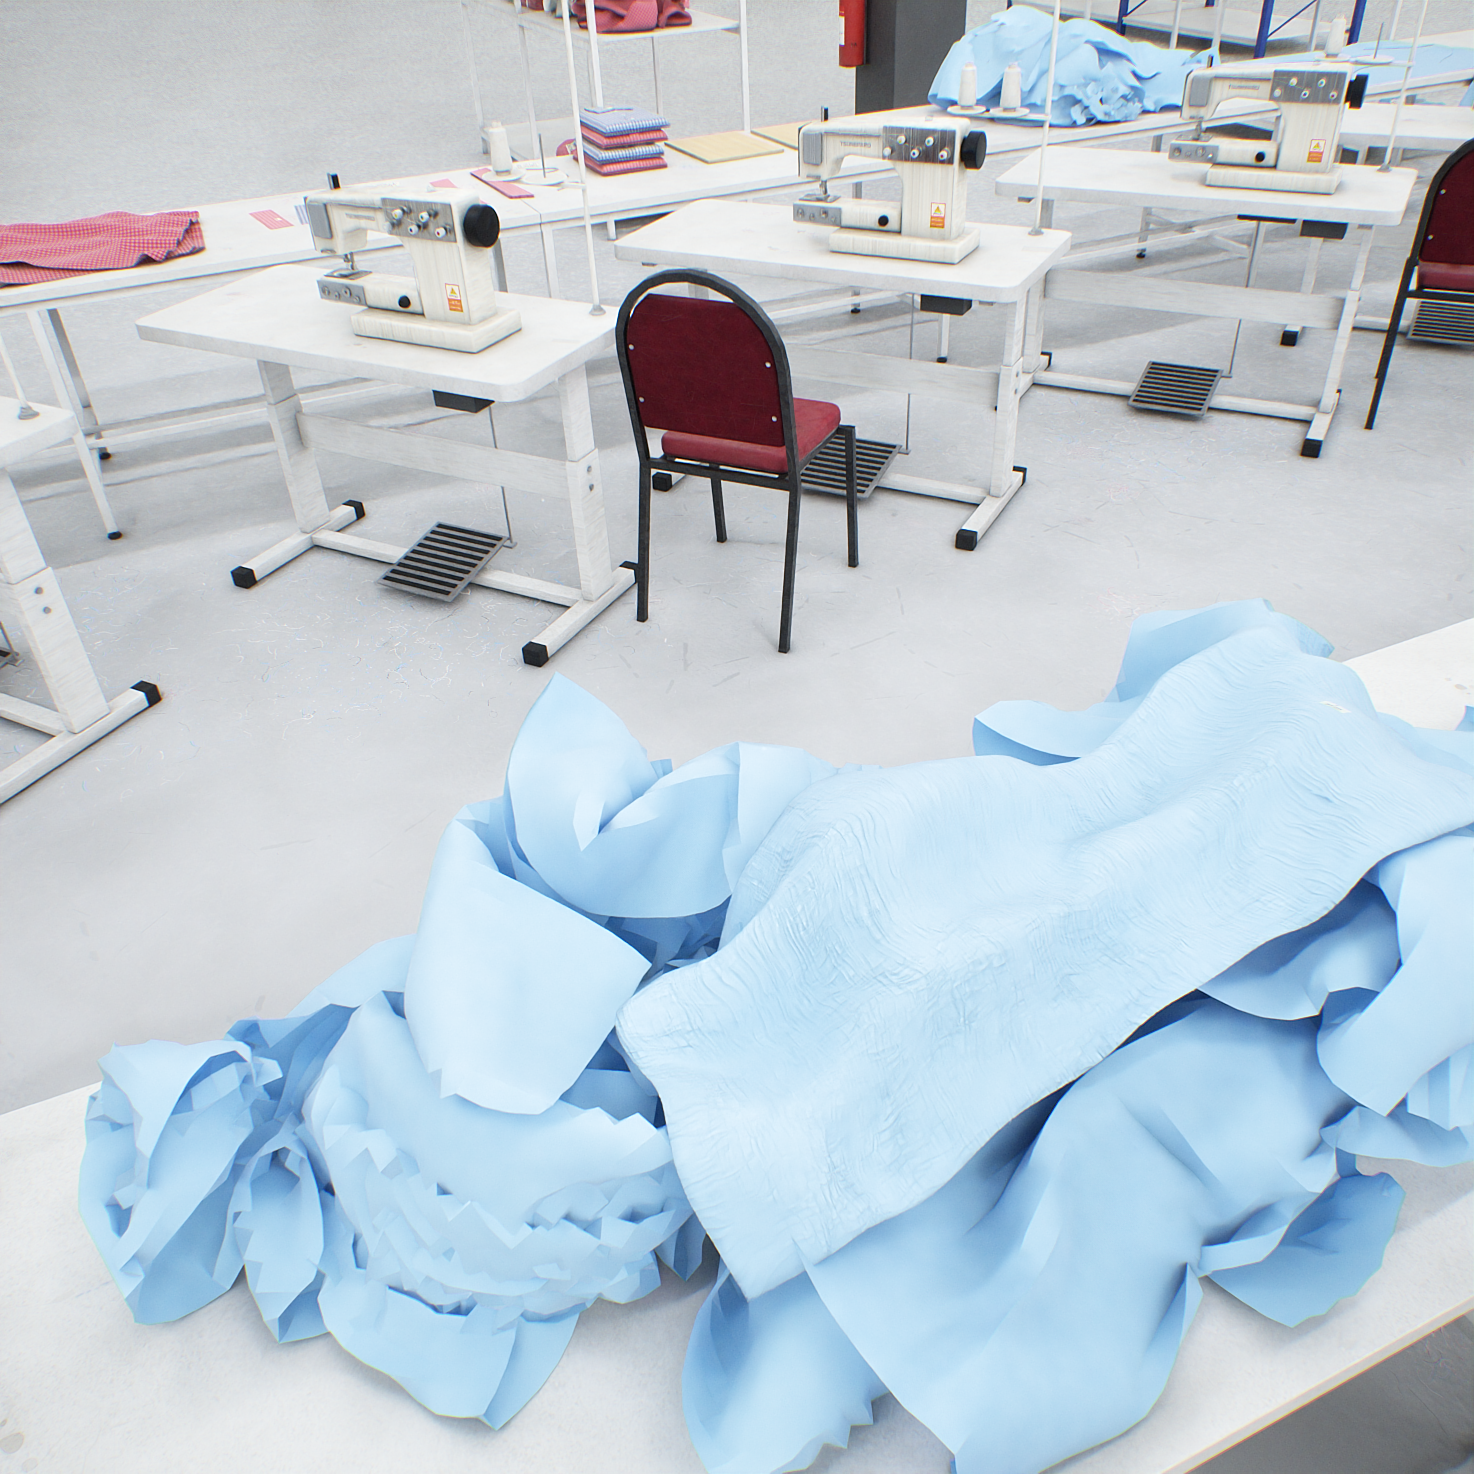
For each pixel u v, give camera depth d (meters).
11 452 2.632
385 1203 0.997
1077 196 3.961
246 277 3.526
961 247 3.350
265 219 4.031
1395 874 1.040
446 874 1.100
